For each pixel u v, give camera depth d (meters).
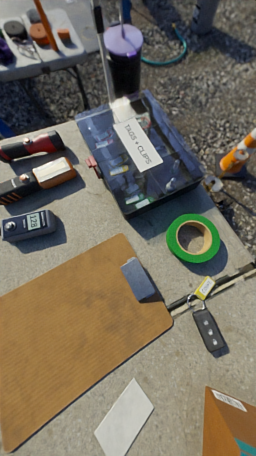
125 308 0.254
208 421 0.208
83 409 0.222
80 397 0.225
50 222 0.281
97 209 0.313
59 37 0.894
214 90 1.494
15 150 0.321
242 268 0.278
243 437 0.174
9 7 1.770
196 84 1.517
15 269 0.277
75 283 0.266
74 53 0.894
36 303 0.257
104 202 0.318
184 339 0.245
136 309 0.254
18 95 1.452
